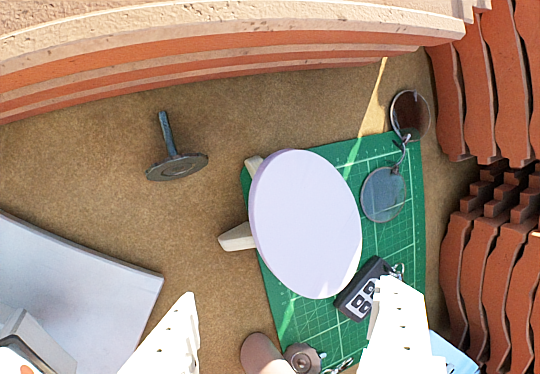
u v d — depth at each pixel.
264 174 0.146
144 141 0.175
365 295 0.249
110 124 0.164
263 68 0.156
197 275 0.200
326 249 0.170
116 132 0.167
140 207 0.178
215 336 0.211
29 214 0.148
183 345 0.071
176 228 0.190
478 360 0.272
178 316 0.084
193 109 0.185
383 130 0.252
